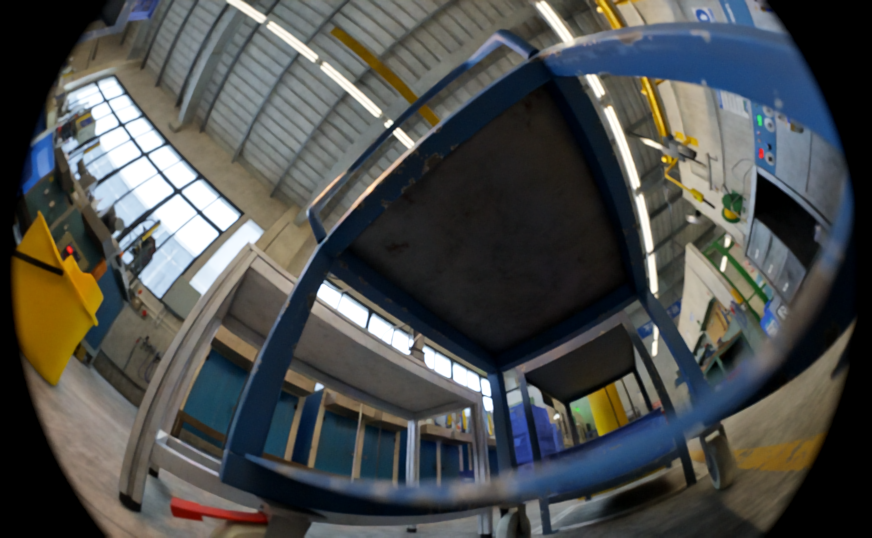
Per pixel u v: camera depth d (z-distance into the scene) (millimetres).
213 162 3534
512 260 519
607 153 316
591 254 508
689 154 1202
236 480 129
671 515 136
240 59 2664
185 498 166
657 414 431
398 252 504
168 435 249
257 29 2344
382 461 1868
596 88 1663
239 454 152
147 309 1674
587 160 368
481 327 663
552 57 207
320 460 1464
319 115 3778
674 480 319
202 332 283
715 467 123
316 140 4114
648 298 491
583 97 264
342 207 5078
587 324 598
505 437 553
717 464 118
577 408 6572
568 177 397
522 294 585
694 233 5272
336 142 4182
